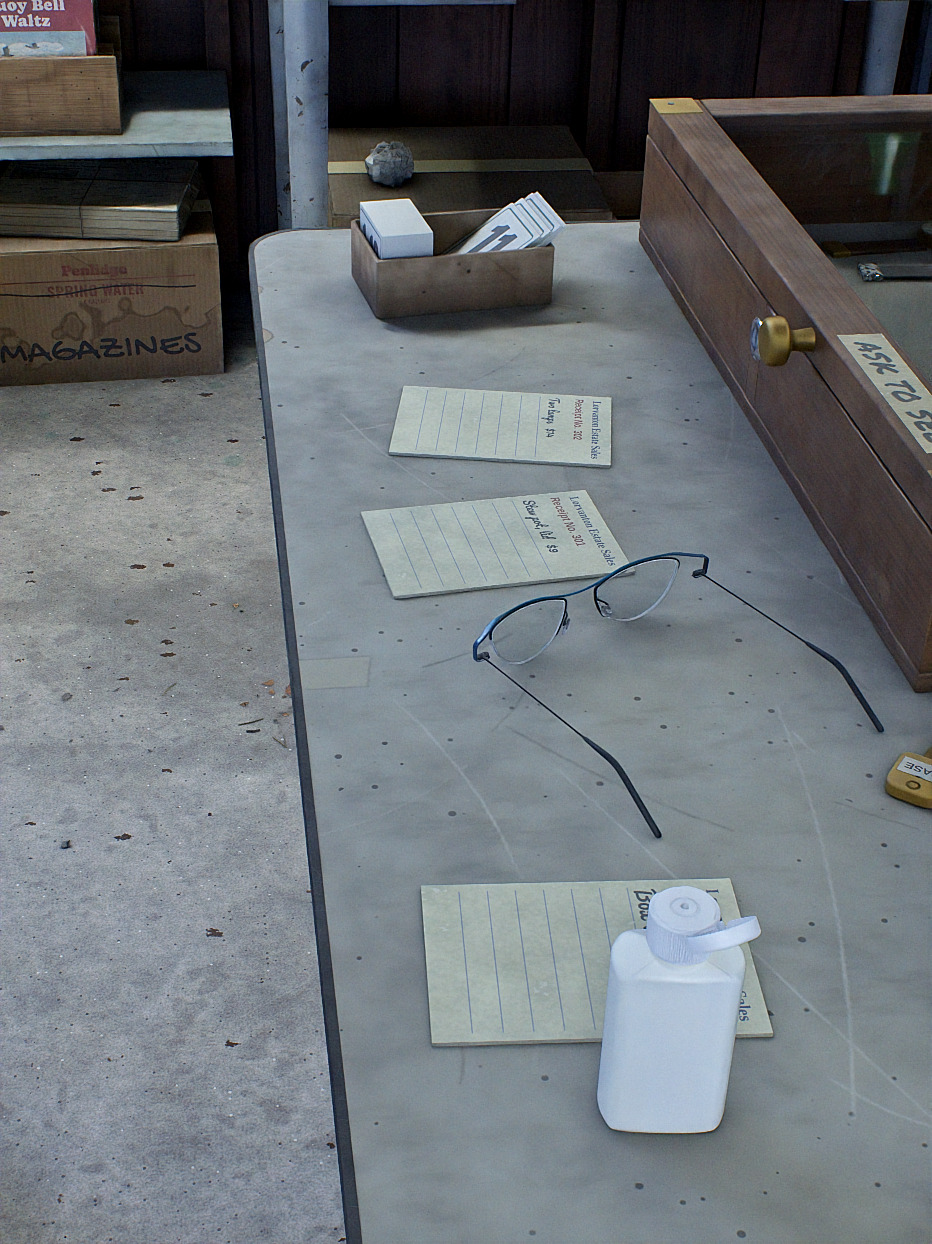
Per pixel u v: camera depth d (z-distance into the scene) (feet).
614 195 9.471
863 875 2.468
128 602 7.424
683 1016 1.977
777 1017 2.245
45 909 5.909
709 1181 2.034
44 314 8.834
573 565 3.098
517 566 3.091
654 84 10.122
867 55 9.581
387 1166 2.040
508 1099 2.125
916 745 2.714
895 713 2.779
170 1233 4.881
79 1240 4.855
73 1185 5.003
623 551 3.152
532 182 8.676
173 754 6.601
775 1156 2.066
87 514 7.997
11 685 6.926
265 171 10.101
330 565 3.088
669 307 4.016
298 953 5.774
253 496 8.168
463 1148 2.063
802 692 2.818
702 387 3.691
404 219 3.926
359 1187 2.014
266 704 6.870
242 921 5.888
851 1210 2.007
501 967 2.296
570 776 2.630
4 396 8.913
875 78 9.595
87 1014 5.532
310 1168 5.073
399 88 9.943
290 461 3.387
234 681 6.987
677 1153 2.066
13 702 6.837
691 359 3.799
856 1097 2.142
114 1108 5.231
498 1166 2.044
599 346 3.839
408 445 3.439
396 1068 2.160
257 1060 5.397
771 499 3.317
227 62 9.448
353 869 2.451
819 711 2.778
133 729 6.719
